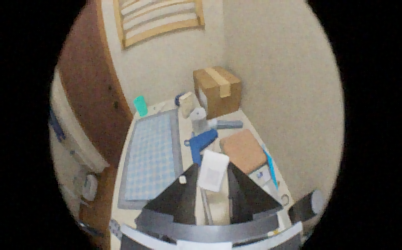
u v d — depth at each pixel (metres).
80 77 0.528
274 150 0.322
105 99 0.752
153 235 0.191
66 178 0.577
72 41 0.294
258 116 0.407
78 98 0.615
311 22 0.068
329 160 0.086
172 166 0.368
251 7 0.244
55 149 0.452
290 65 0.190
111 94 0.749
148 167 0.369
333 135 0.079
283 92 0.243
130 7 0.327
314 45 0.091
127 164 0.386
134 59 0.508
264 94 0.341
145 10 0.368
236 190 0.072
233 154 0.348
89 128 0.845
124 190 0.303
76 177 0.830
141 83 0.601
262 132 0.392
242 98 0.520
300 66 0.156
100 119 0.839
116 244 0.154
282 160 0.277
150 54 0.520
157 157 0.399
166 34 0.479
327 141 0.098
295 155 0.215
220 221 0.234
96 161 1.121
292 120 0.223
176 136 0.474
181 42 0.524
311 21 0.067
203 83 0.468
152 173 0.352
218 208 0.262
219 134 0.458
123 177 0.342
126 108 0.854
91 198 0.834
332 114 0.081
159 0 0.356
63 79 0.403
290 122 0.232
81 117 0.734
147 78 0.595
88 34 0.376
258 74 0.349
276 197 0.218
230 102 0.500
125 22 0.347
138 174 0.349
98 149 1.042
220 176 0.113
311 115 0.150
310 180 0.143
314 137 0.143
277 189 0.245
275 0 0.136
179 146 0.433
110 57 0.572
